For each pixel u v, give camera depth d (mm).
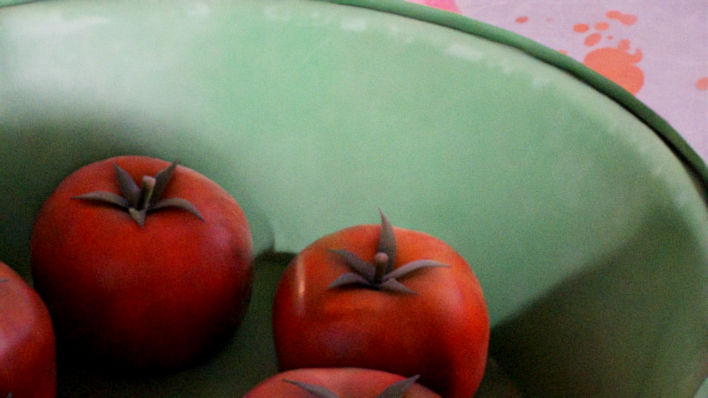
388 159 580
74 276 521
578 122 537
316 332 497
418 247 518
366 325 493
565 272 529
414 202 575
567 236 532
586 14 788
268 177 592
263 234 593
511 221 551
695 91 725
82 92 588
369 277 514
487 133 561
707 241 469
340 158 586
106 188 540
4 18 580
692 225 480
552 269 534
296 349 502
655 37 769
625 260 506
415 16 583
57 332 538
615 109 532
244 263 534
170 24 592
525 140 552
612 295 506
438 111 572
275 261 593
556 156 542
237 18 592
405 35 579
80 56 587
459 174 566
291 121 590
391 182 579
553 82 549
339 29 586
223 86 593
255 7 592
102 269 518
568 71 552
